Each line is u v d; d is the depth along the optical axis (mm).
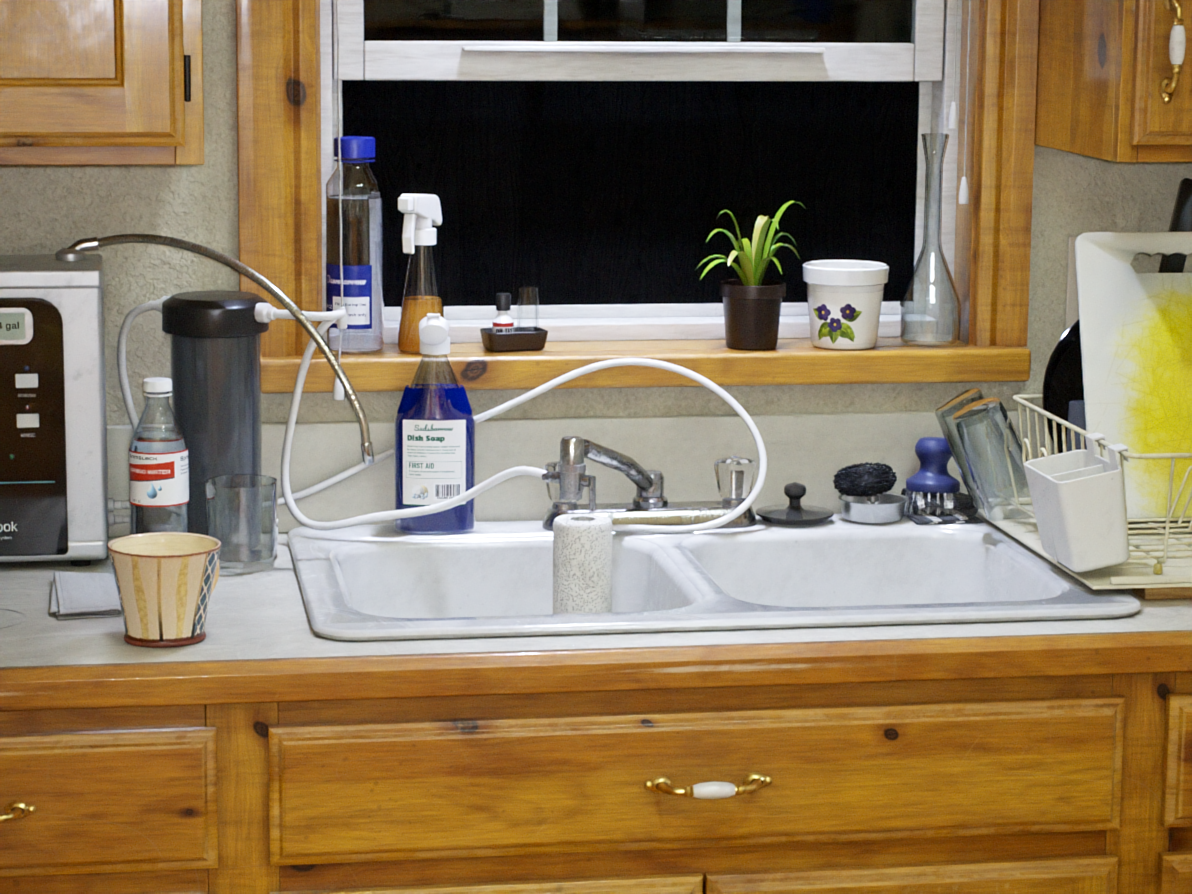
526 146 3428
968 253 3418
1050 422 3355
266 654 2733
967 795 2846
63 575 3024
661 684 2769
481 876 2798
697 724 2791
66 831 2701
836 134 3488
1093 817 2873
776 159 3481
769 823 2817
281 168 3235
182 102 2905
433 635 2795
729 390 3386
